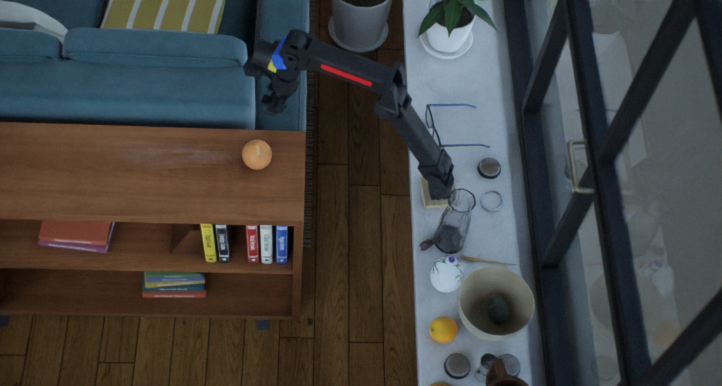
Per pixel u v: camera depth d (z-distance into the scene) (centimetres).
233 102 270.6
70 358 309.3
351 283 330.1
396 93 223.1
